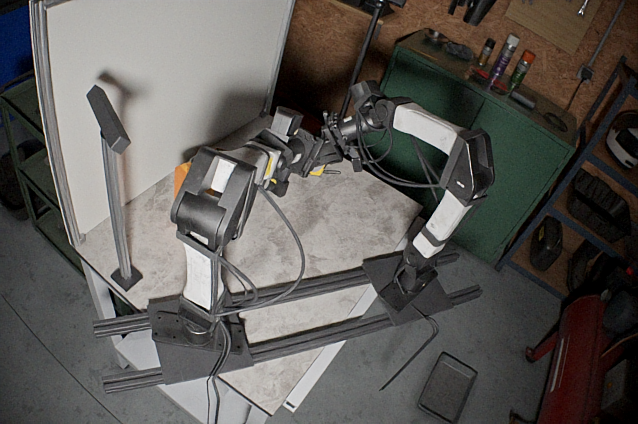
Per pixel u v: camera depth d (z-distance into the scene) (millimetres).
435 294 1154
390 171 2457
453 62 2059
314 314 1068
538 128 1868
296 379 940
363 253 1240
